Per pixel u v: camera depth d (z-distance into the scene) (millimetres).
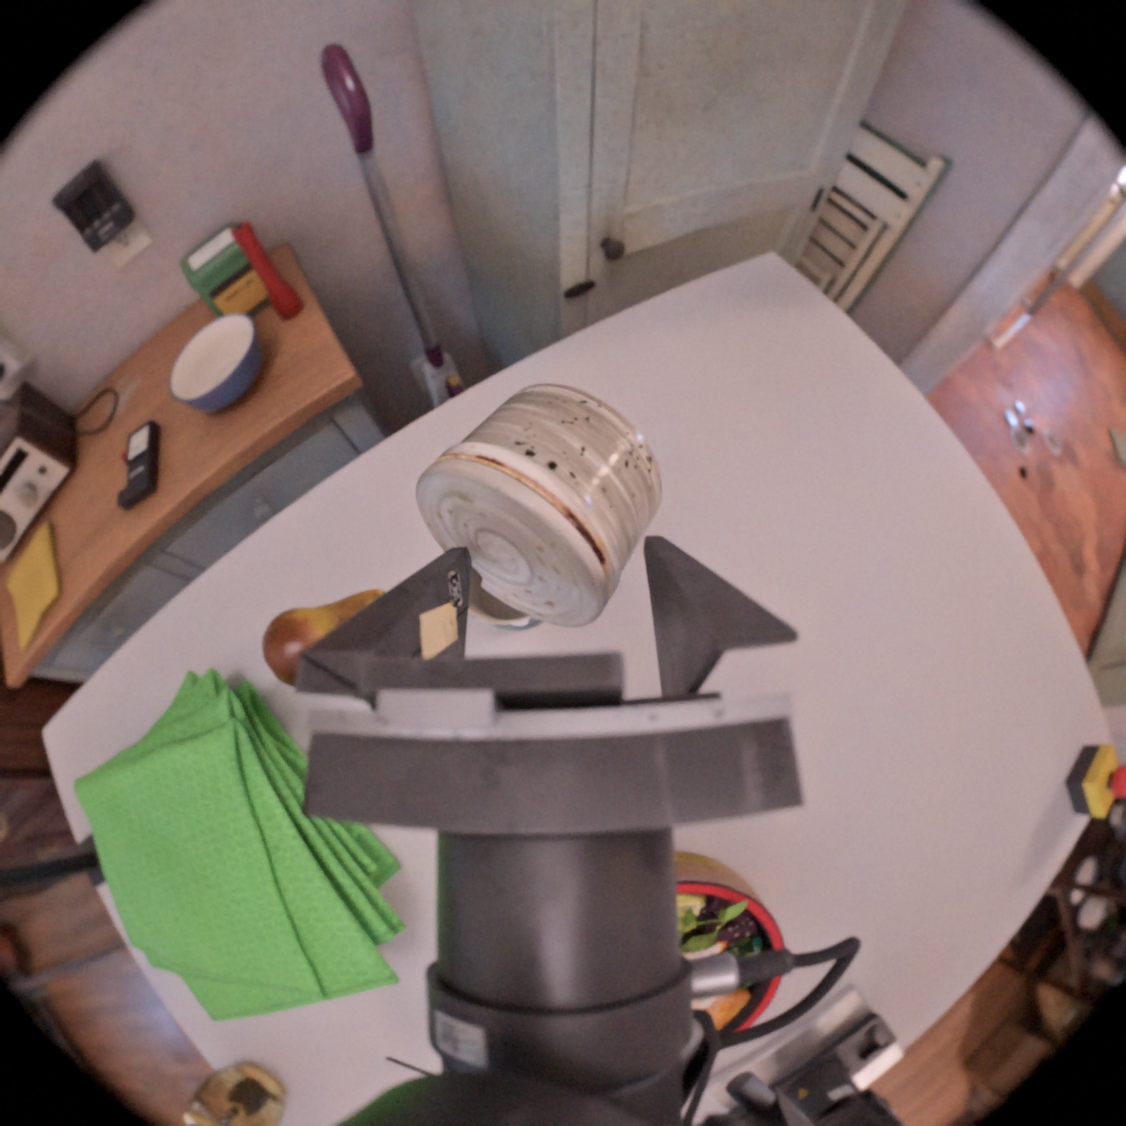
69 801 323
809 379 457
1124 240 1149
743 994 245
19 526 392
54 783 412
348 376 458
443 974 69
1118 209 265
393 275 747
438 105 443
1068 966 552
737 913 246
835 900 310
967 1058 652
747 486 420
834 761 348
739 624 95
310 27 267
